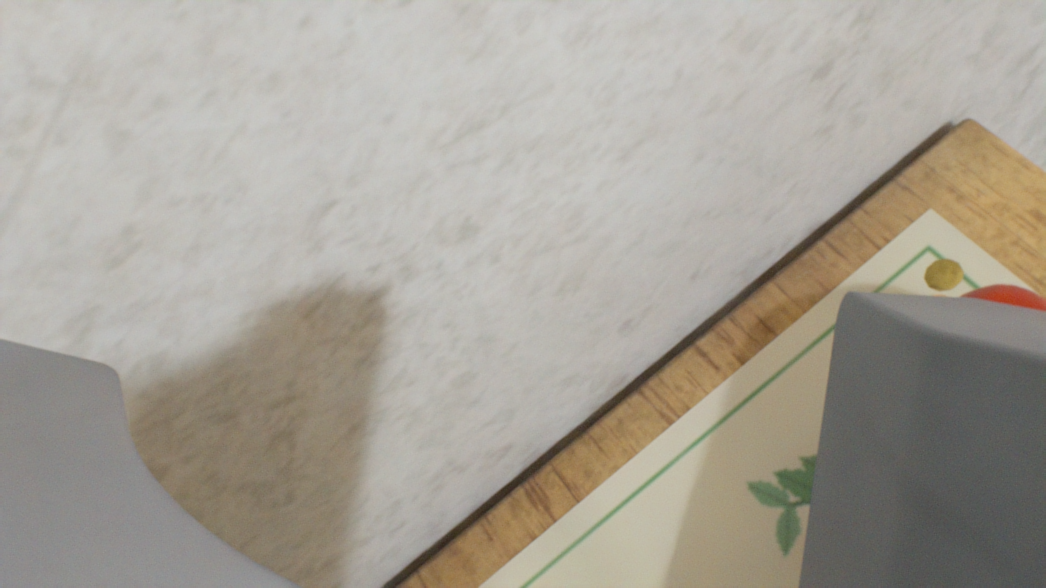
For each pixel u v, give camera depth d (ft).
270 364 0.847
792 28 0.899
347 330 0.863
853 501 0.376
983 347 0.301
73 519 0.185
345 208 0.800
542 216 0.889
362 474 0.959
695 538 0.952
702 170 0.942
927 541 0.324
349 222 0.808
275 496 0.926
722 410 0.992
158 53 0.676
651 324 1.022
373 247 0.830
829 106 0.969
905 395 0.333
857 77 0.965
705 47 0.869
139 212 0.728
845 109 0.981
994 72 1.045
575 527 0.994
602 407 1.056
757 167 0.971
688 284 1.015
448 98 0.788
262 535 0.945
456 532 1.061
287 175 0.763
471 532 1.030
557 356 0.988
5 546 0.177
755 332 1.015
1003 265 0.960
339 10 0.714
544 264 0.919
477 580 1.008
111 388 0.250
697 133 0.916
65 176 0.692
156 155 0.712
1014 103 1.085
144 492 0.193
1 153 0.667
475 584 1.007
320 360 0.867
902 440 0.334
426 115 0.787
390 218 0.823
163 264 0.758
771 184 0.991
